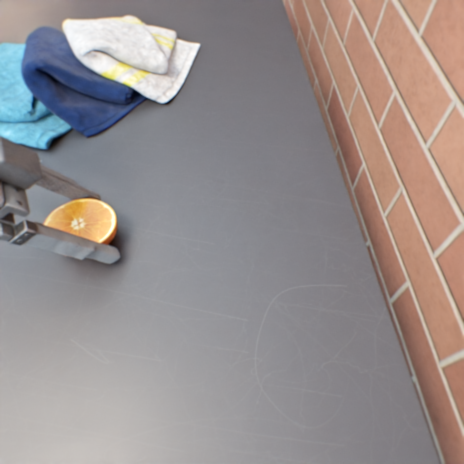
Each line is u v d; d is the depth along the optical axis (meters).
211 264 0.414
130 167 0.493
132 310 0.384
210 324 0.377
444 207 0.434
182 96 0.575
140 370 0.352
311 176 0.487
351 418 0.331
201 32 0.676
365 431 0.325
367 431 0.325
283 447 0.318
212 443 0.319
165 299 0.391
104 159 0.501
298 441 0.321
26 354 0.359
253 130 0.534
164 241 0.430
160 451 0.316
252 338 0.369
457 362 0.430
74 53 0.545
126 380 0.347
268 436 0.322
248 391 0.342
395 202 0.551
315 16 0.877
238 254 0.422
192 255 0.421
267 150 0.513
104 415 0.330
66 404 0.335
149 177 0.484
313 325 0.377
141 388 0.343
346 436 0.323
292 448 0.318
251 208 0.458
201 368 0.353
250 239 0.433
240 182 0.481
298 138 0.526
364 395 0.341
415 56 0.473
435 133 0.442
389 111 0.551
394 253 0.565
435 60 0.433
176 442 0.319
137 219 0.447
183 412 0.332
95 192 0.439
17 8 0.716
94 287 0.398
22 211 0.306
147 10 0.717
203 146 0.516
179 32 0.675
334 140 0.802
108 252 0.386
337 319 0.381
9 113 0.494
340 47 0.730
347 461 0.313
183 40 0.661
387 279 0.594
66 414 0.330
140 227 0.441
